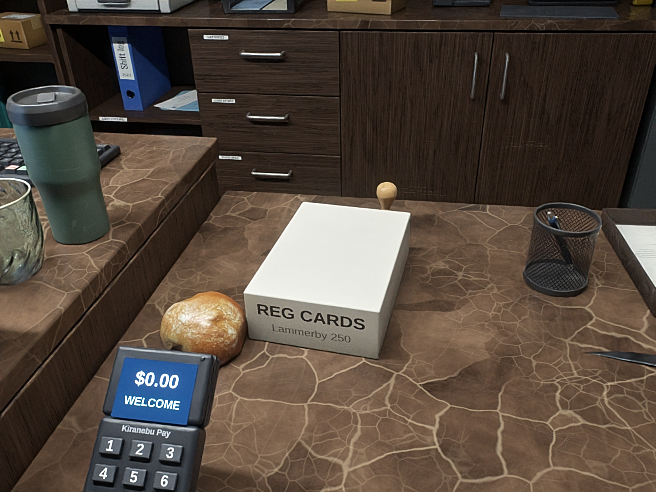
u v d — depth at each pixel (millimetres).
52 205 699
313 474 555
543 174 2060
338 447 581
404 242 807
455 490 538
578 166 2025
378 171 2156
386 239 780
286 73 2026
